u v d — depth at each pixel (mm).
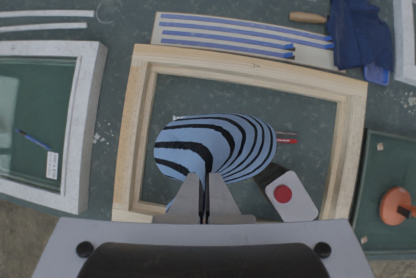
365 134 615
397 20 595
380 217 607
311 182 635
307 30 621
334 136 621
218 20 619
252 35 619
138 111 579
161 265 52
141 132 615
